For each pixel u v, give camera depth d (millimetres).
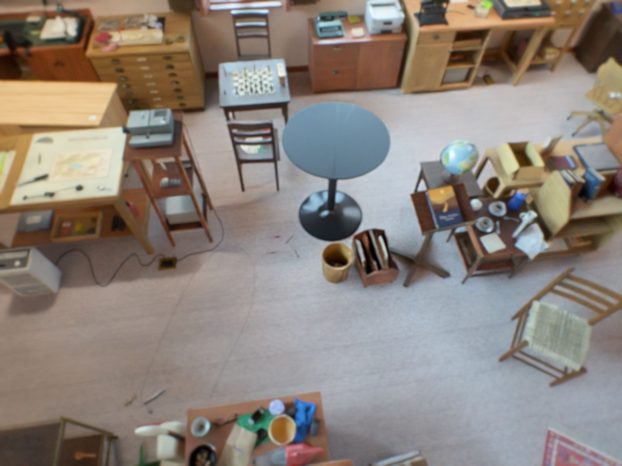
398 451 2944
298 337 3401
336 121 3316
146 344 3349
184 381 3192
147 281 3667
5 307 3510
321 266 3778
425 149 4640
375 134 3239
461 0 4721
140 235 3539
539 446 2976
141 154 2870
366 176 4401
